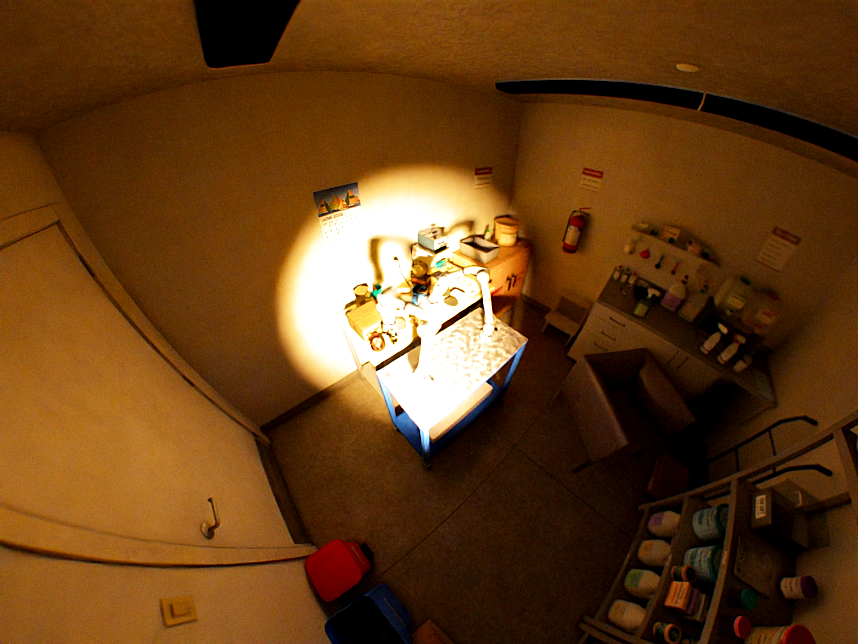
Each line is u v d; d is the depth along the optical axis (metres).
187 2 0.194
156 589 0.217
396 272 1.976
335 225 1.410
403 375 1.268
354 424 1.870
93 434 0.319
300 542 1.017
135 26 0.175
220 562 0.449
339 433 1.799
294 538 0.997
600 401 1.262
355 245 1.586
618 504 1.198
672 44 0.337
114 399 0.452
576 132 1.704
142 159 0.572
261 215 1.076
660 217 1.493
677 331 1.385
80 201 0.447
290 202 1.152
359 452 1.679
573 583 0.870
